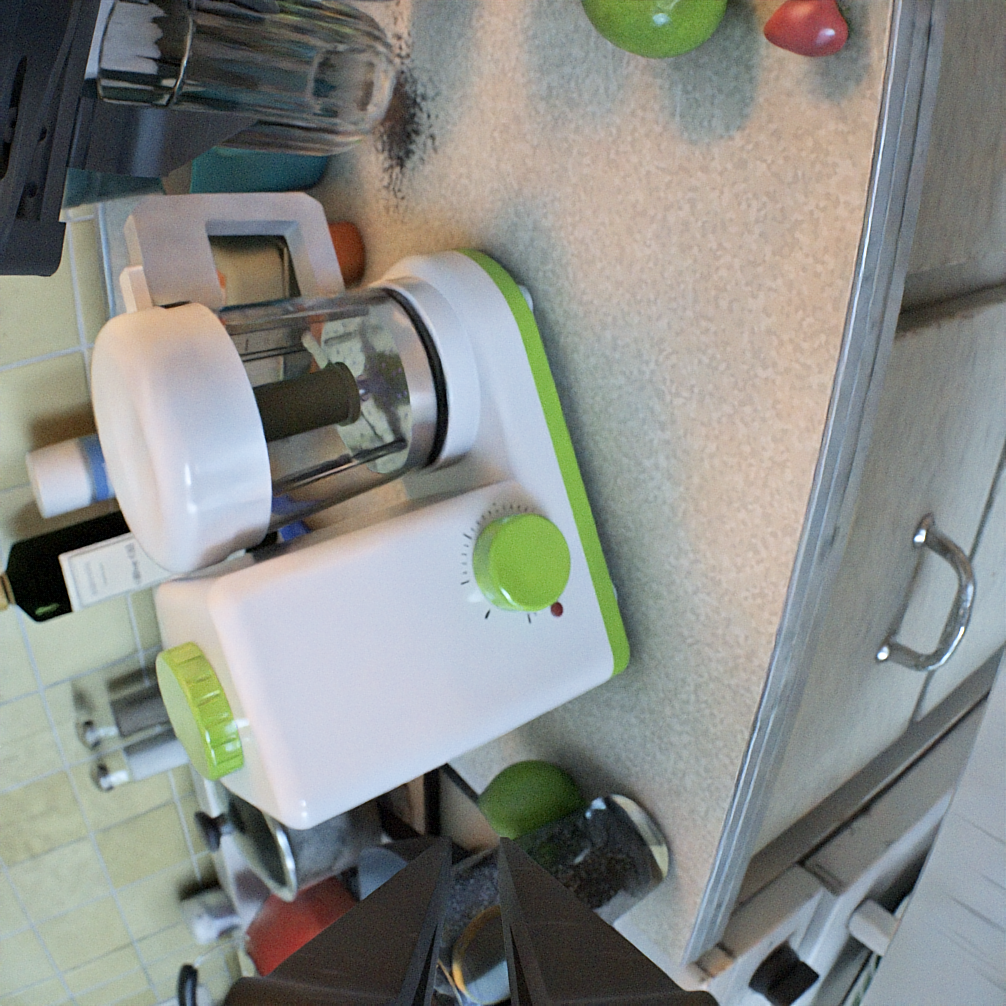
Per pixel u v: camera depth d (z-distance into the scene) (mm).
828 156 309
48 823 932
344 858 807
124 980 1106
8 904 937
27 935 972
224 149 513
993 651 747
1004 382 504
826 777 590
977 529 597
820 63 298
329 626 381
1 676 830
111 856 1008
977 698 763
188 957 1164
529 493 441
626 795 520
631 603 469
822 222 320
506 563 410
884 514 464
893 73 279
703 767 458
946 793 669
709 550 415
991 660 808
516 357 444
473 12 434
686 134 356
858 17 280
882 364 350
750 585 400
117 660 912
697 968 538
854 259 314
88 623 872
